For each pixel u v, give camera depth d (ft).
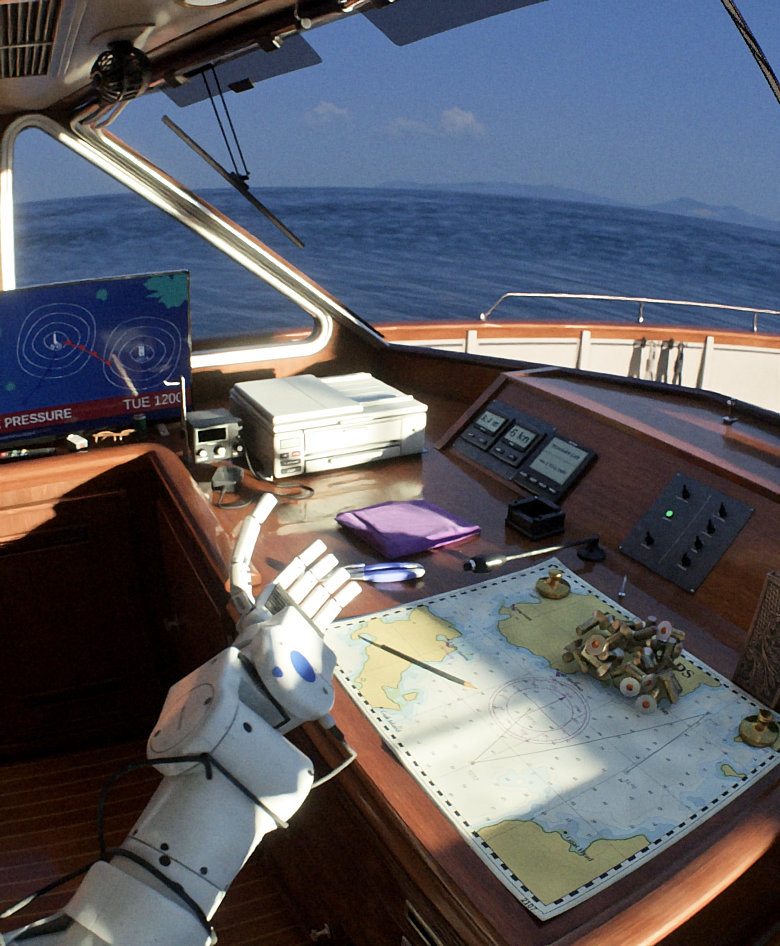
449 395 7.240
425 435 6.208
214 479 4.913
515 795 2.454
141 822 1.269
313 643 1.863
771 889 3.217
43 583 5.233
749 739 2.631
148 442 5.505
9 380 5.212
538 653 3.340
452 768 2.597
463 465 5.598
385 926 2.551
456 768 2.597
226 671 1.526
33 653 5.353
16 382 5.251
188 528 4.327
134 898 1.084
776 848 2.505
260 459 5.374
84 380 5.574
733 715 2.835
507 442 5.459
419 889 2.120
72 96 4.704
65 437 5.639
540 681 3.132
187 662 5.505
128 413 5.882
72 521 5.221
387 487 5.144
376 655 3.293
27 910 4.002
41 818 4.986
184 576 4.794
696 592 3.817
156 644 6.061
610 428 5.020
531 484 5.056
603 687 3.081
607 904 1.927
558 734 2.786
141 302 5.620
